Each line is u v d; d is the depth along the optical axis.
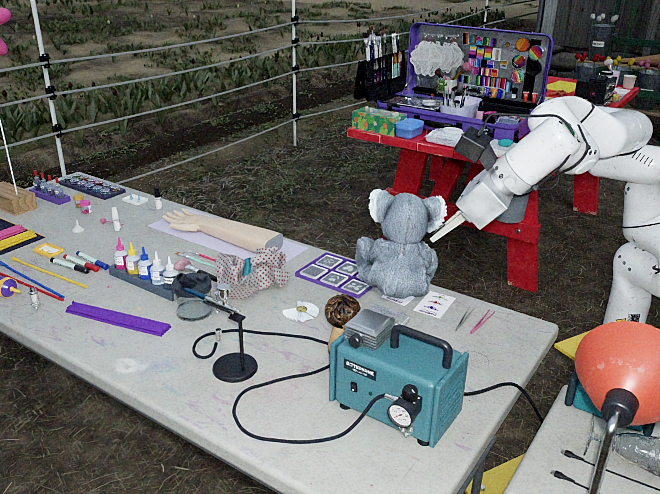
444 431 1.161
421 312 1.559
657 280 1.454
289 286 1.666
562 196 4.269
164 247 1.861
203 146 4.886
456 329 1.482
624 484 1.079
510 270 3.150
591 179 3.921
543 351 1.434
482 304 1.597
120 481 2.024
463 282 3.203
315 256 1.821
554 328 1.506
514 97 3.045
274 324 1.504
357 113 2.963
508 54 3.001
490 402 1.264
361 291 1.637
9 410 2.314
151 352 1.399
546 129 1.040
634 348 0.819
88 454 2.126
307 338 1.448
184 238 1.913
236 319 1.274
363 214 3.957
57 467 2.073
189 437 1.209
